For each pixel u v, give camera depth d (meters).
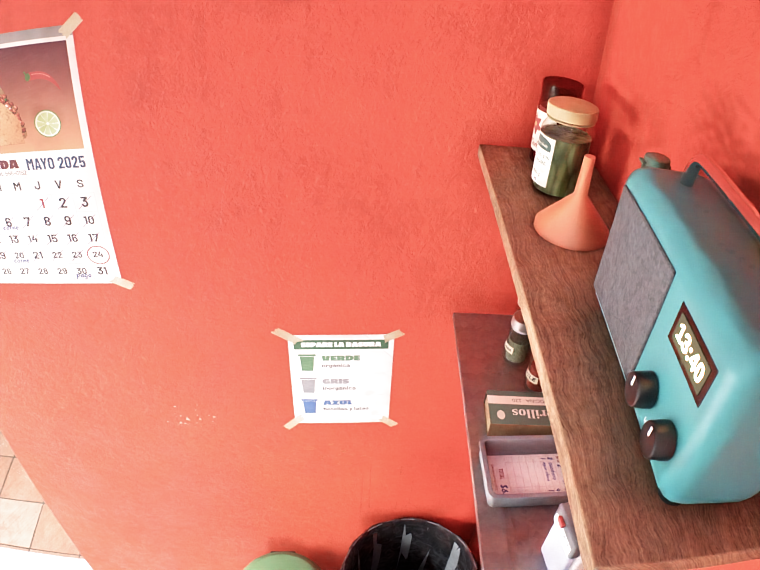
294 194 0.918
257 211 0.931
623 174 0.743
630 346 0.444
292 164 0.886
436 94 0.836
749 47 0.450
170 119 0.821
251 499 1.431
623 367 0.454
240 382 1.166
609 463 0.416
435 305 1.081
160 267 0.980
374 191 0.927
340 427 1.275
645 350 0.419
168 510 1.447
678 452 0.350
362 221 0.959
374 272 1.024
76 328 1.047
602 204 0.743
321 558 1.653
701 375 0.330
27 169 0.837
